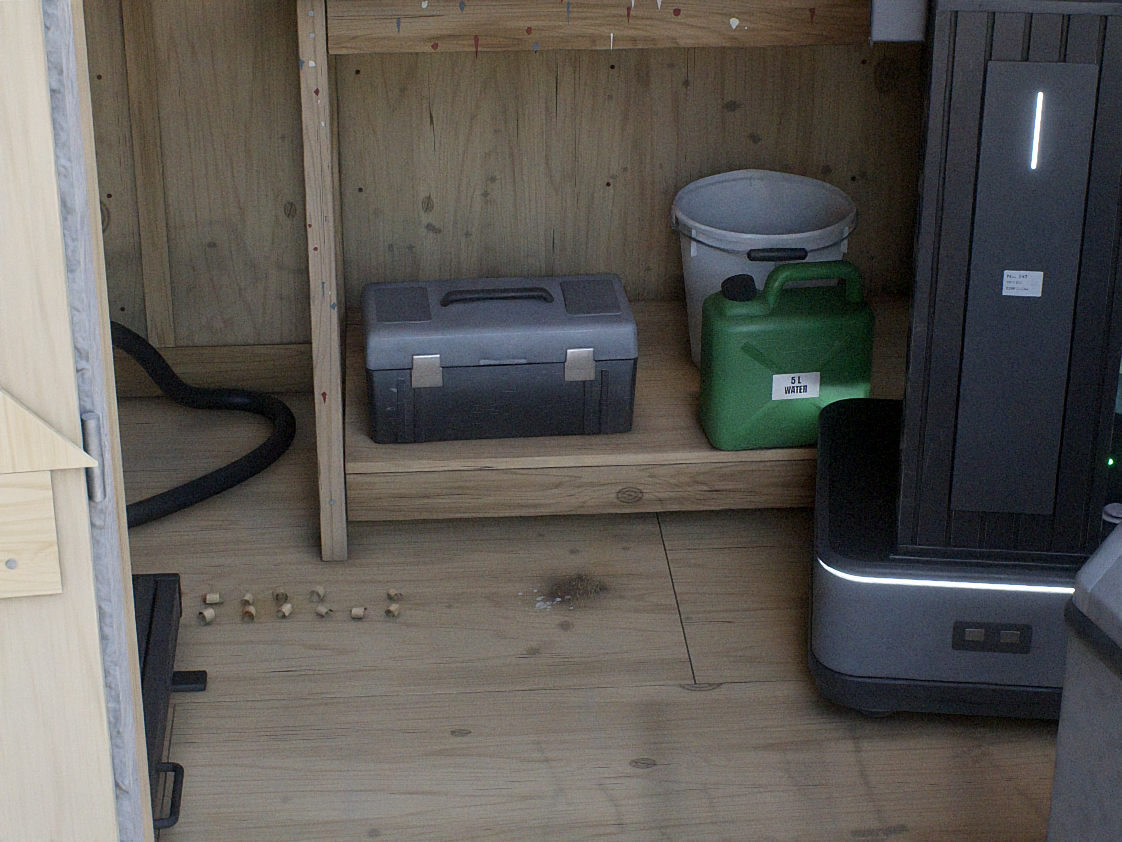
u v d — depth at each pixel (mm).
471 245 4046
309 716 3243
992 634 3119
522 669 3350
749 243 3661
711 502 3631
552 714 3250
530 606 3502
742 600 3519
